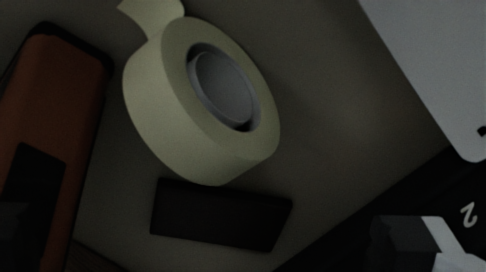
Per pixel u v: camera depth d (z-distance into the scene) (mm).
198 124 179
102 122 247
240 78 209
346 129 253
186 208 287
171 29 186
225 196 281
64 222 174
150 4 199
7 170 166
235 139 191
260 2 201
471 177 241
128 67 189
